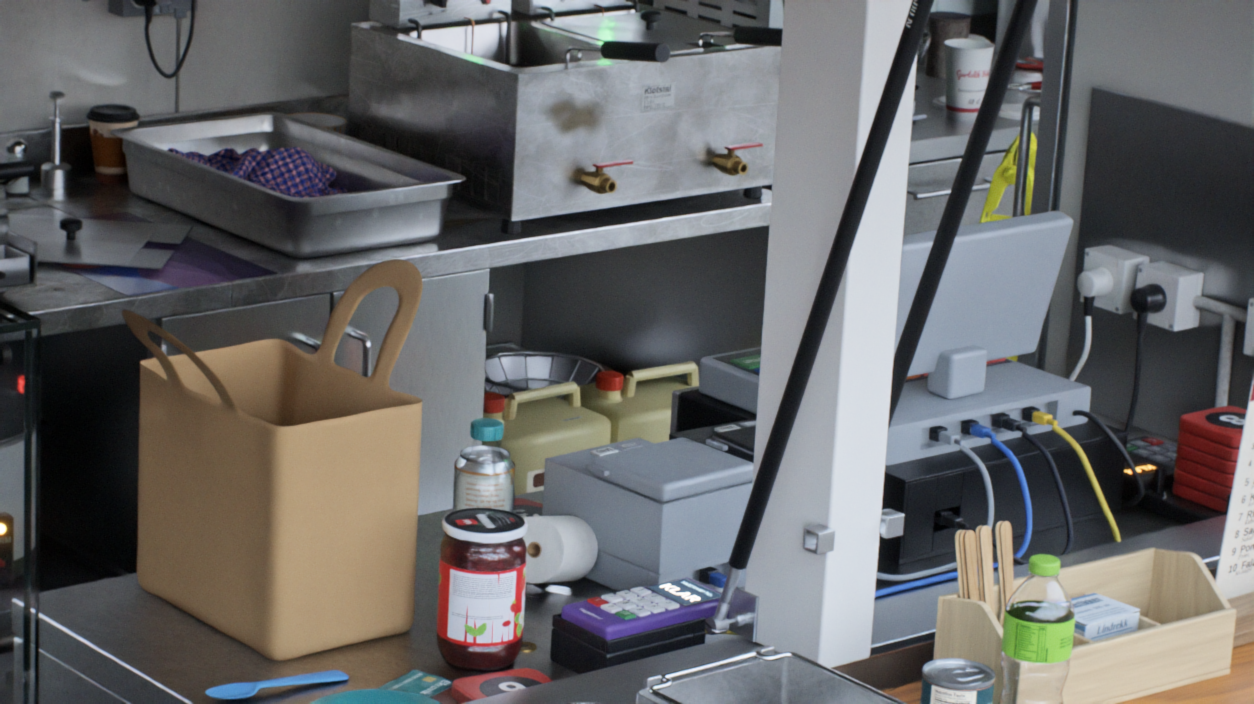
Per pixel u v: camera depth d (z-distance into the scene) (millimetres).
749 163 5662
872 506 3429
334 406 3689
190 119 5765
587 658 3522
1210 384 4355
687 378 5884
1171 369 4402
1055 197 4558
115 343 5124
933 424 3959
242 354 3732
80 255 5130
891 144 3318
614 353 6153
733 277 5875
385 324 5294
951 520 3923
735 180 5652
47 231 5255
